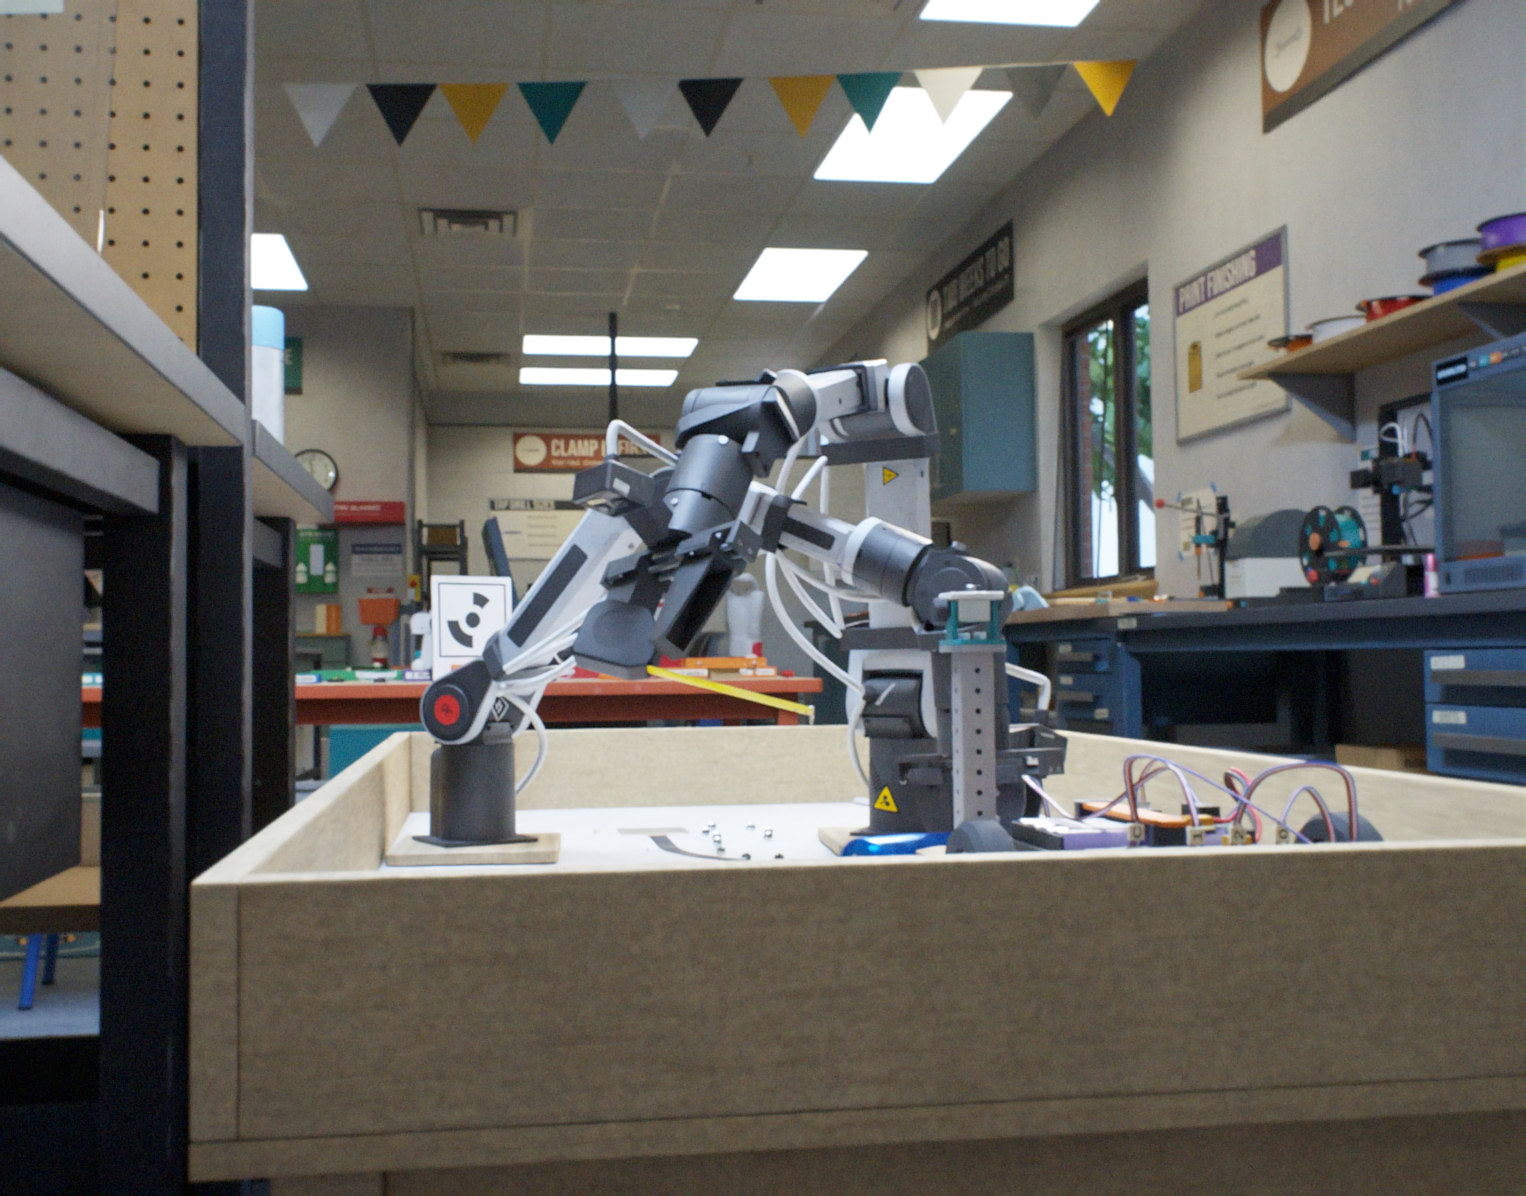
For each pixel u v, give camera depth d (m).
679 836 1.614
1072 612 4.817
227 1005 0.618
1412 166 4.179
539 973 0.635
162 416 1.084
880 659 1.496
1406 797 1.076
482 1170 0.667
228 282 1.255
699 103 5.383
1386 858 0.689
